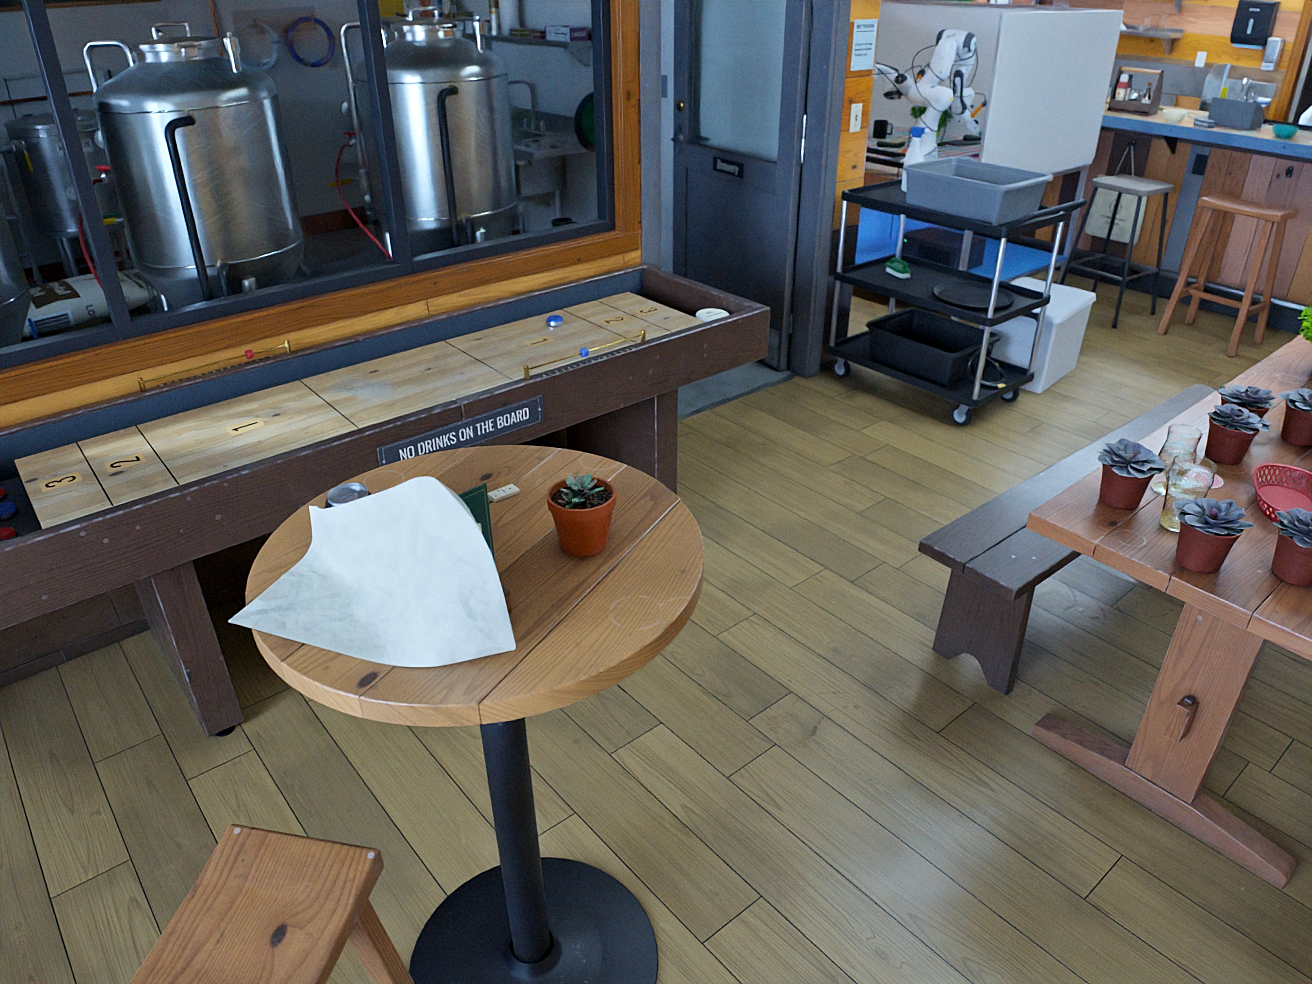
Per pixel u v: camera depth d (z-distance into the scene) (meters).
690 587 1.261
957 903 1.997
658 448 3.087
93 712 2.505
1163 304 5.505
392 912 1.981
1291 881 2.020
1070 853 2.105
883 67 5.141
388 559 1.211
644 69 3.187
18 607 1.881
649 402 3.019
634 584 1.267
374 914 1.255
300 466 2.187
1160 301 5.554
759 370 4.588
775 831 2.173
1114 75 8.123
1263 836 2.069
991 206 3.607
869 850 2.123
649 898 2.016
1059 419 4.108
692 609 1.260
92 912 1.963
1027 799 2.247
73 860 2.080
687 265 4.981
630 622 1.195
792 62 3.872
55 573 1.906
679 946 1.915
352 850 1.229
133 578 2.023
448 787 2.290
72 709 2.514
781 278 4.348
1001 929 1.939
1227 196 4.764
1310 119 5.496
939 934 1.932
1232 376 4.548
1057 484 2.702
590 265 3.385
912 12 5.844
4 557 1.826
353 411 2.481
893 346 4.217
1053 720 2.421
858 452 3.834
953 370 4.048
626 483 1.508
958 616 2.613
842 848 2.129
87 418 2.407
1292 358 2.783
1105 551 1.884
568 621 1.197
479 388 2.609
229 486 2.090
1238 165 5.031
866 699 2.561
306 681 1.104
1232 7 7.226
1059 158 5.019
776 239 4.296
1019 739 2.423
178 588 2.176
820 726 2.472
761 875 2.067
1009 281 5.227
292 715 2.505
